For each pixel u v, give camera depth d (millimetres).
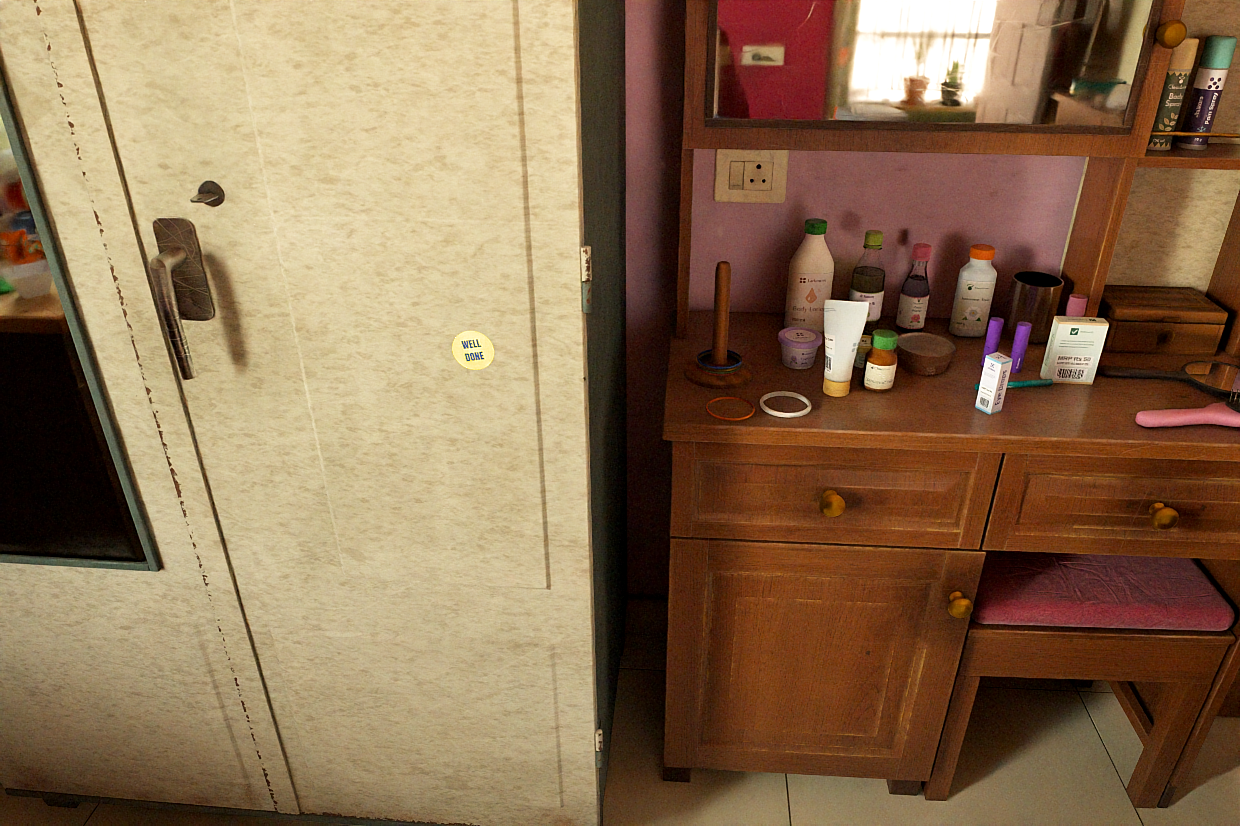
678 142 1365
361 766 1270
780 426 1127
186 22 792
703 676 1360
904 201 1382
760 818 1459
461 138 821
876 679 1335
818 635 1301
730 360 1276
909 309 1373
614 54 1132
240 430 1005
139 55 810
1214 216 1332
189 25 793
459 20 771
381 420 979
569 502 1018
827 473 1170
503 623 1118
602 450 1161
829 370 1188
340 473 1019
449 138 822
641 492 1689
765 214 1410
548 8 764
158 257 864
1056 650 1308
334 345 938
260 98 817
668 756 1452
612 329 1246
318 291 909
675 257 1456
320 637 1150
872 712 1370
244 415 995
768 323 1433
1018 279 1378
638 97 1337
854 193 1382
